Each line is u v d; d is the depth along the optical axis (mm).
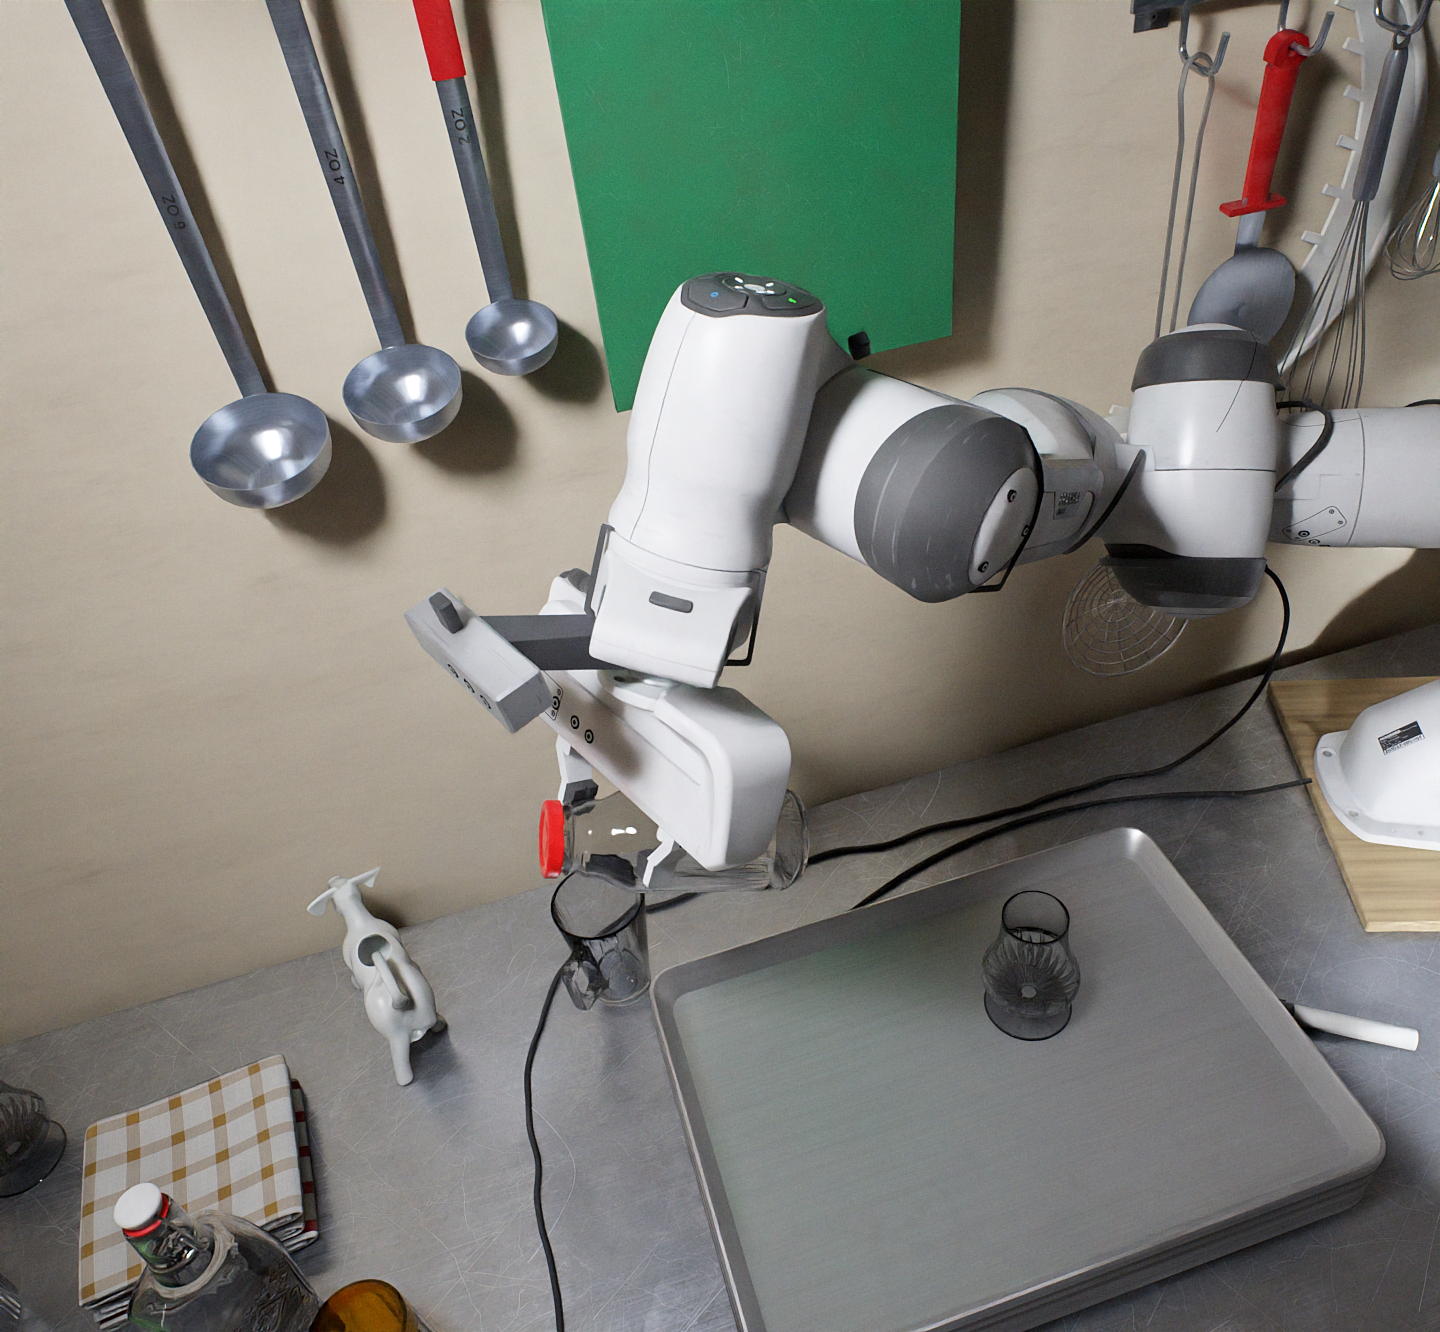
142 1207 678
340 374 821
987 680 1191
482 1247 881
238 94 704
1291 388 1073
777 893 1110
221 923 1096
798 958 981
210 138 714
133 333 767
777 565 1028
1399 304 1049
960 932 985
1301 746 1162
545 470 910
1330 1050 926
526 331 809
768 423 545
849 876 1116
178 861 1038
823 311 552
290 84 708
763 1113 878
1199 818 1123
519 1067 996
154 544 857
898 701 1173
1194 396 839
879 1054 905
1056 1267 770
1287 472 893
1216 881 1064
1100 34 828
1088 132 869
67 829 985
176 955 1104
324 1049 1032
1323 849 1078
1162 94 868
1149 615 1201
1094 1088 864
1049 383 994
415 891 1142
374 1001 964
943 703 1193
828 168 763
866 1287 775
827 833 1161
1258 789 1130
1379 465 881
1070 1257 775
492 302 798
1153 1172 812
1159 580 866
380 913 1146
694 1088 897
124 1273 851
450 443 875
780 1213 819
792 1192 830
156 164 681
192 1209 886
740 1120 876
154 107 696
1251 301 955
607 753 650
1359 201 961
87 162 703
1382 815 1066
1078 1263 767
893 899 989
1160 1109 846
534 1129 950
